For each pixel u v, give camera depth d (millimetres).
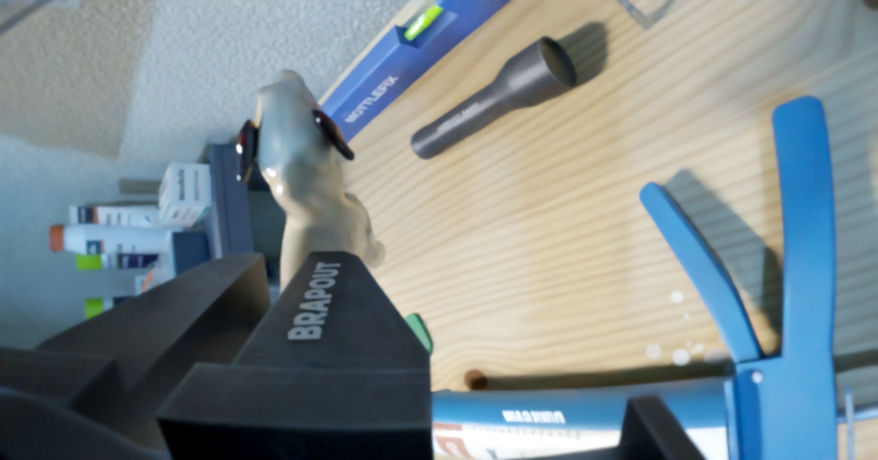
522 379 310
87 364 54
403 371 57
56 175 473
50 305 1079
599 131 266
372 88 394
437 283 379
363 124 456
